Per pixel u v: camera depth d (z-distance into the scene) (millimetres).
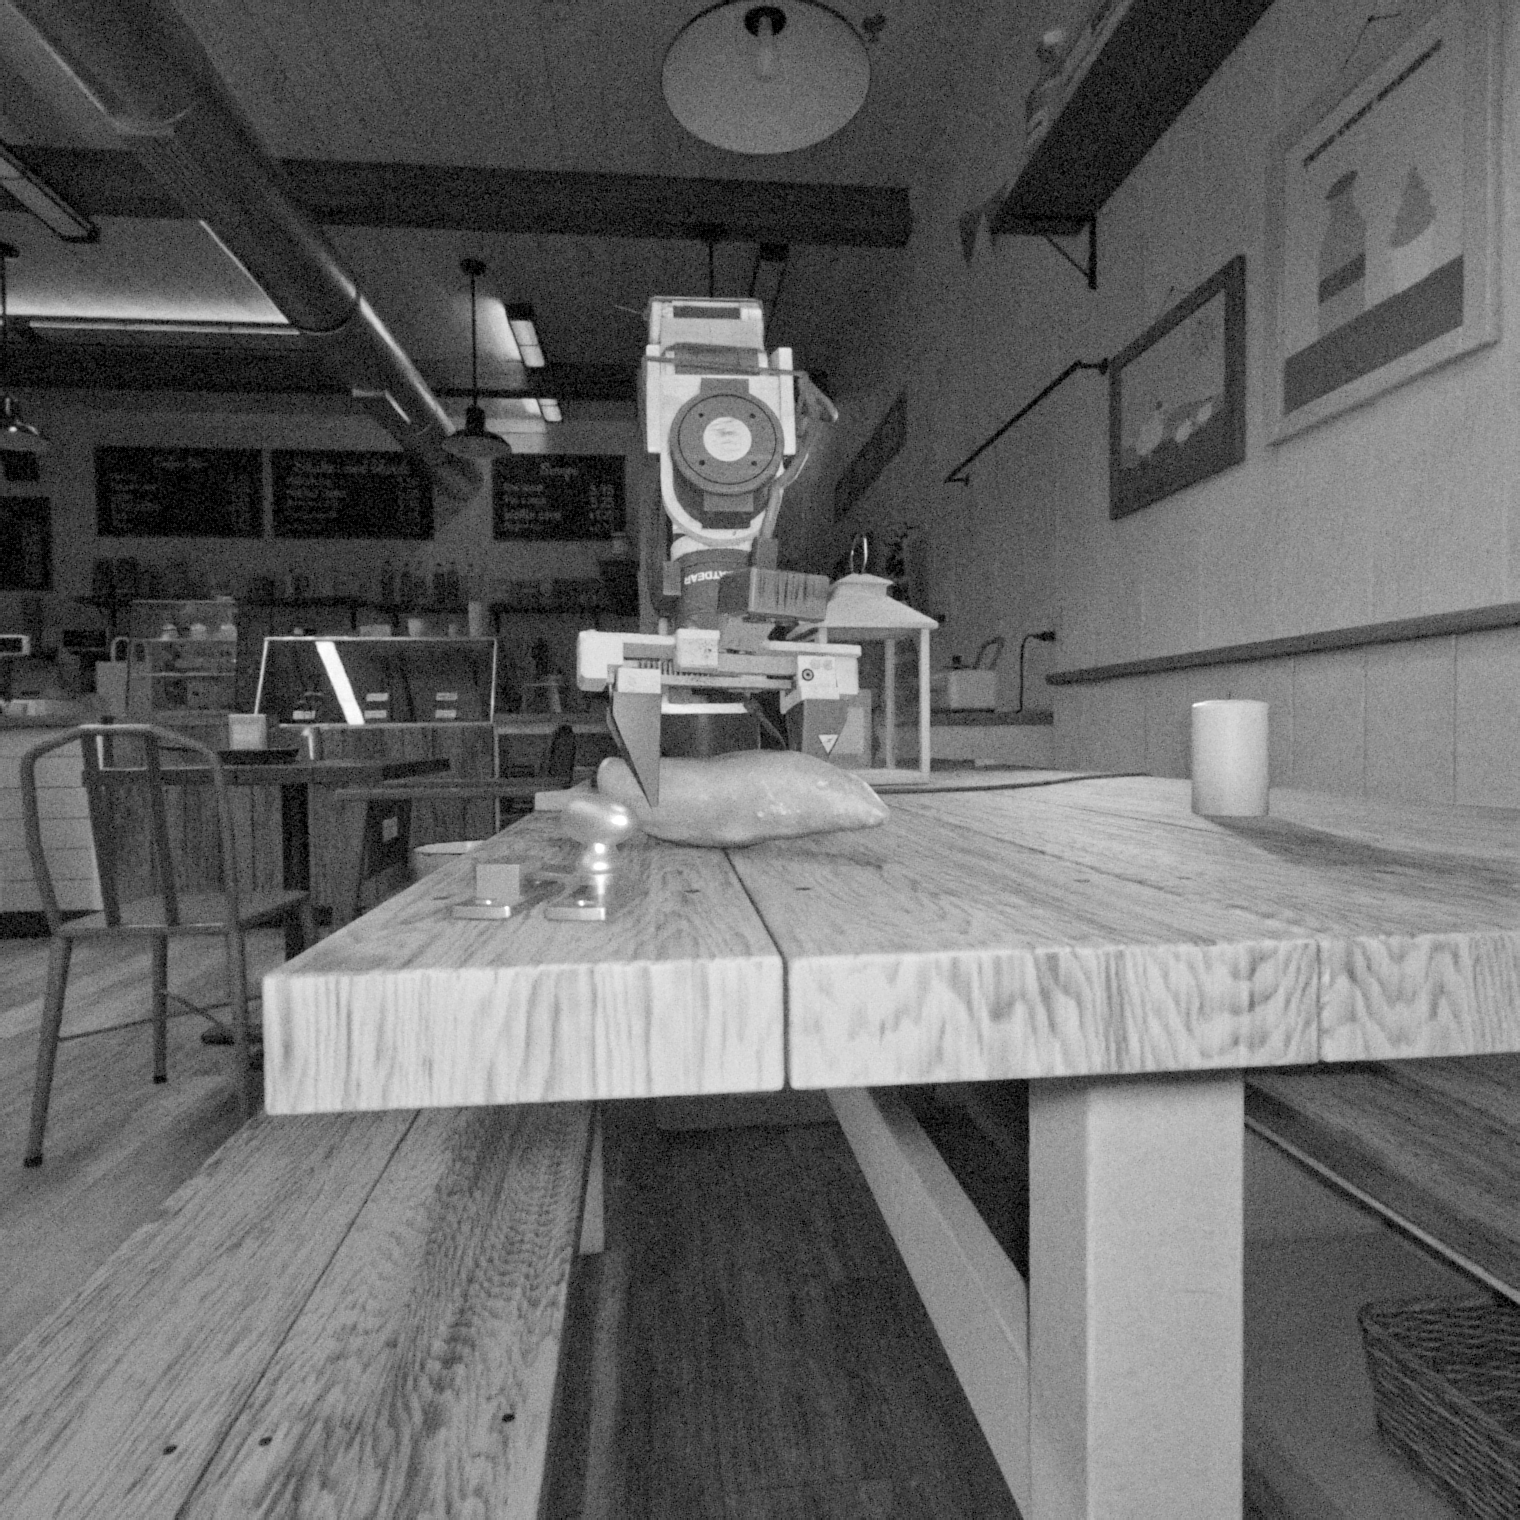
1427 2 1150
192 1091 2015
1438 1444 805
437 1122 813
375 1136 785
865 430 4345
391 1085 242
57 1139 1780
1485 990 273
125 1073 2129
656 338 630
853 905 327
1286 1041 267
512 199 3347
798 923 297
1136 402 1879
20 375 4815
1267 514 1495
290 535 5877
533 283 4199
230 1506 408
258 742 2461
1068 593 2223
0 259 3839
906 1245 928
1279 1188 1229
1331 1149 760
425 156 3272
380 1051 242
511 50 2771
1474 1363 905
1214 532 1638
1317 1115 794
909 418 3590
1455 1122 777
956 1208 828
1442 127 1143
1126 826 581
